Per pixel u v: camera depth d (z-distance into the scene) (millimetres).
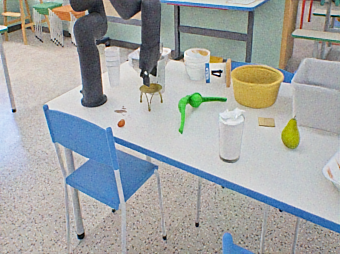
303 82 1441
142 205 1999
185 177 2206
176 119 1355
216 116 1362
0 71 4115
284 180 1004
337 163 1007
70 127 1355
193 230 1816
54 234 1835
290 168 1052
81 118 1295
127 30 4597
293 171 1039
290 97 1480
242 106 1427
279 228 1801
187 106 1450
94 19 1405
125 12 1167
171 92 1582
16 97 3427
